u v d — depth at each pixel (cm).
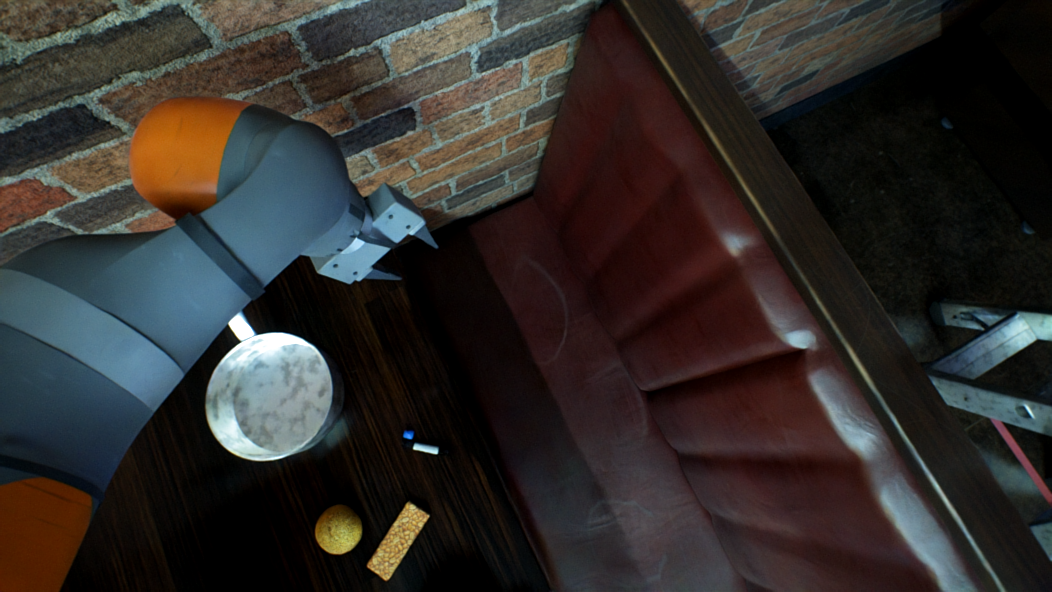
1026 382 175.7
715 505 106.9
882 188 191.7
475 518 86.3
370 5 60.9
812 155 193.7
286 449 86.8
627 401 122.0
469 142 100.6
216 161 41.4
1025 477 167.5
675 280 85.6
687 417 101.5
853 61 169.4
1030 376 176.3
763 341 70.7
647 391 123.1
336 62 66.3
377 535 84.8
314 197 43.8
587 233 109.2
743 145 68.1
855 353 61.7
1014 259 187.1
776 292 68.0
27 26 45.5
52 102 52.9
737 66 128.3
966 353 146.8
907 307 180.3
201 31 53.7
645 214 86.9
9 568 26.9
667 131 73.3
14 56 47.2
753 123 69.0
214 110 42.5
